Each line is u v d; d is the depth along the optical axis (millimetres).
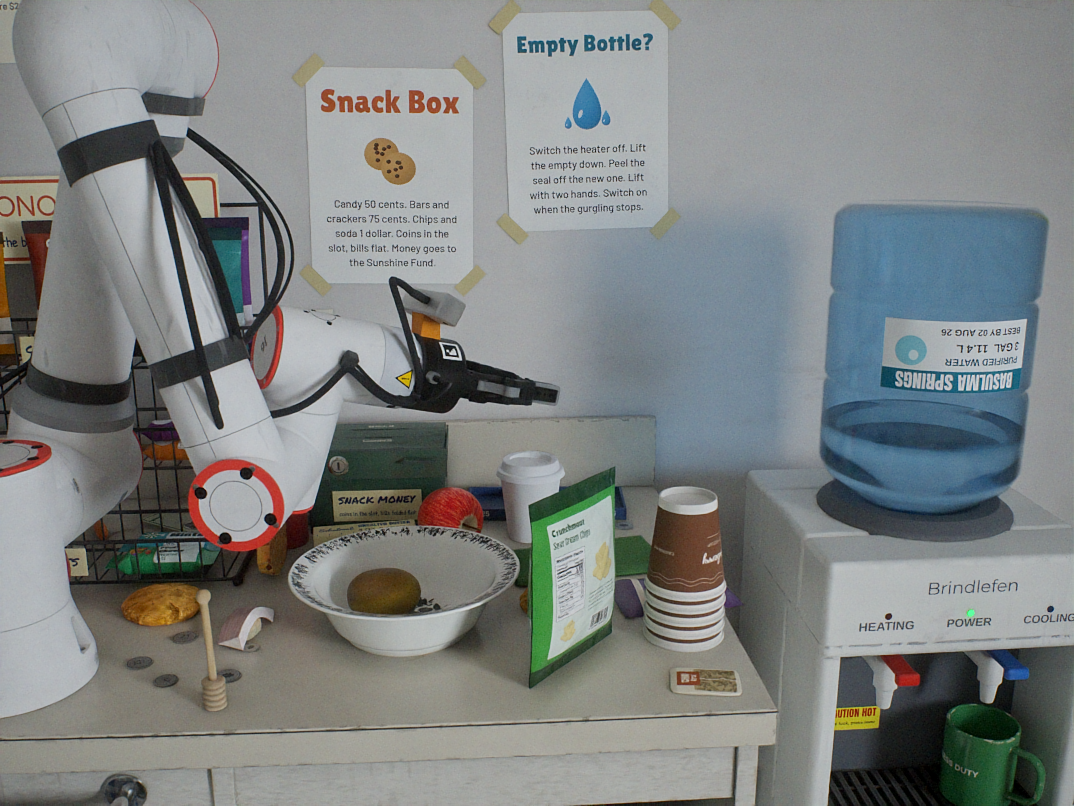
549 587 893
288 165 1332
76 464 952
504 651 981
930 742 1243
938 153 1389
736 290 1417
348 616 910
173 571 1123
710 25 1326
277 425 923
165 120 908
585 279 1398
